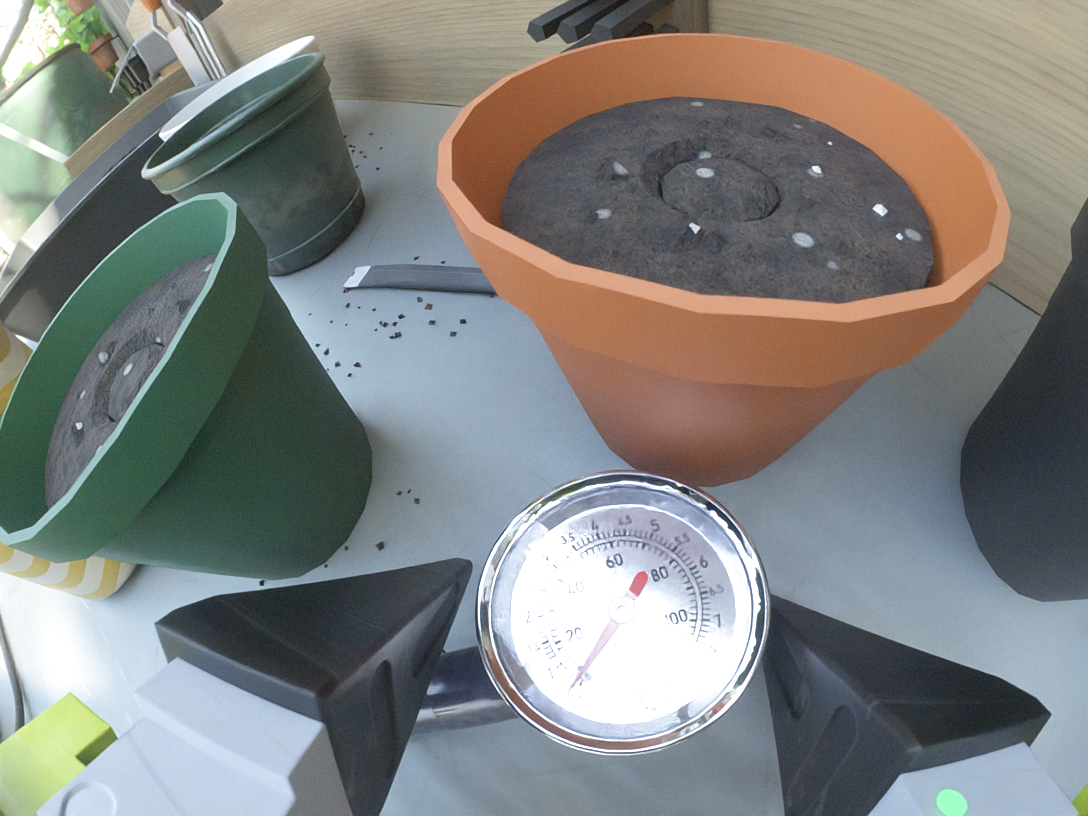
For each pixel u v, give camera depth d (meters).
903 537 0.092
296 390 0.091
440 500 0.123
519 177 0.079
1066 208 0.077
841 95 0.070
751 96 0.084
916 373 0.112
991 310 0.115
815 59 0.068
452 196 0.056
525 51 0.188
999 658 0.069
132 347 0.085
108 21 0.873
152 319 0.086
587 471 0.119
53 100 0.559
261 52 0.337
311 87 0.137
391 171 0.225
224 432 0.070
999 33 0.059
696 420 0.068
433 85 0.250
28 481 0.067
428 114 0.260
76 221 0.233
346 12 0.228
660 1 0.105
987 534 0.080
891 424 0.107
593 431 0.125
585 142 0.081
